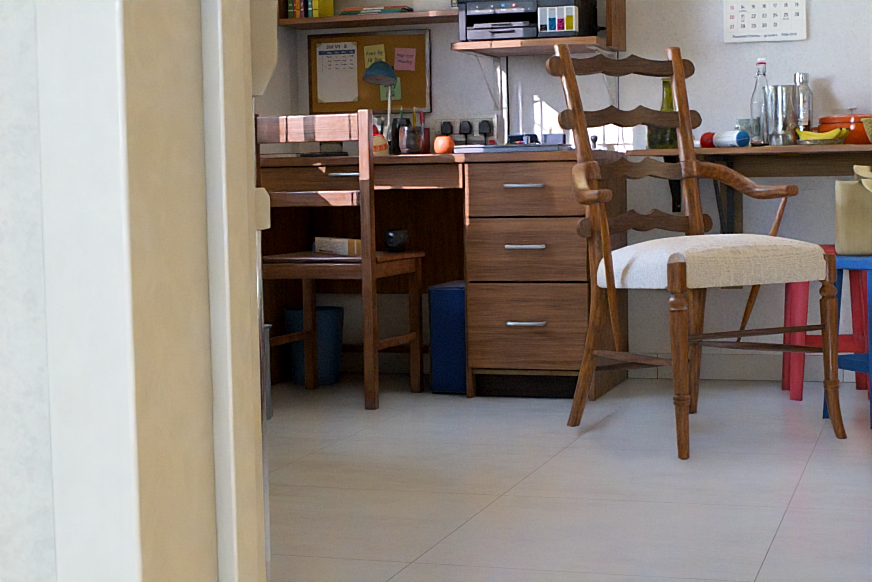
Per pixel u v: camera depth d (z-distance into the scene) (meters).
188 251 0.836
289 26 5.330
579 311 4.676
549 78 5.230
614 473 3.561
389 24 5.333
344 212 5.465
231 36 0.858
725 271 3.772
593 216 4.136
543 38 4.871
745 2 5.006
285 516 3.173
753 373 5.085
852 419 4.255
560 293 4.689
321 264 4.640
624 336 5.144
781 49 4.993
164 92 0.809
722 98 5.062
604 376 4.838
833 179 4.974
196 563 0.846
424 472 3.620
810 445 3.867
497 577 2.658
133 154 0.779
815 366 5.023
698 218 4.287
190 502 0.839
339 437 4.133
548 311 4.705
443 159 4.757
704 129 5.087
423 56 5.342
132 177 0.778
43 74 0.781
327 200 4.619
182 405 0.830
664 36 5.103
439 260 5.373
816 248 3.931
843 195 4.150
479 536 2.964
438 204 5.359
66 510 0.796
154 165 0.800
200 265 0.850
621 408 4.545
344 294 5.510
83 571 0.795
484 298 4.762
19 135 0.812
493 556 2.806
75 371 0.788
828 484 3.382
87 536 0.793
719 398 4.704
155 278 0.801
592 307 4.151
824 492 3.299
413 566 2.745
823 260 3.924
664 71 4.355
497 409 4.574
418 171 4.796
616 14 4.985
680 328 3.713
